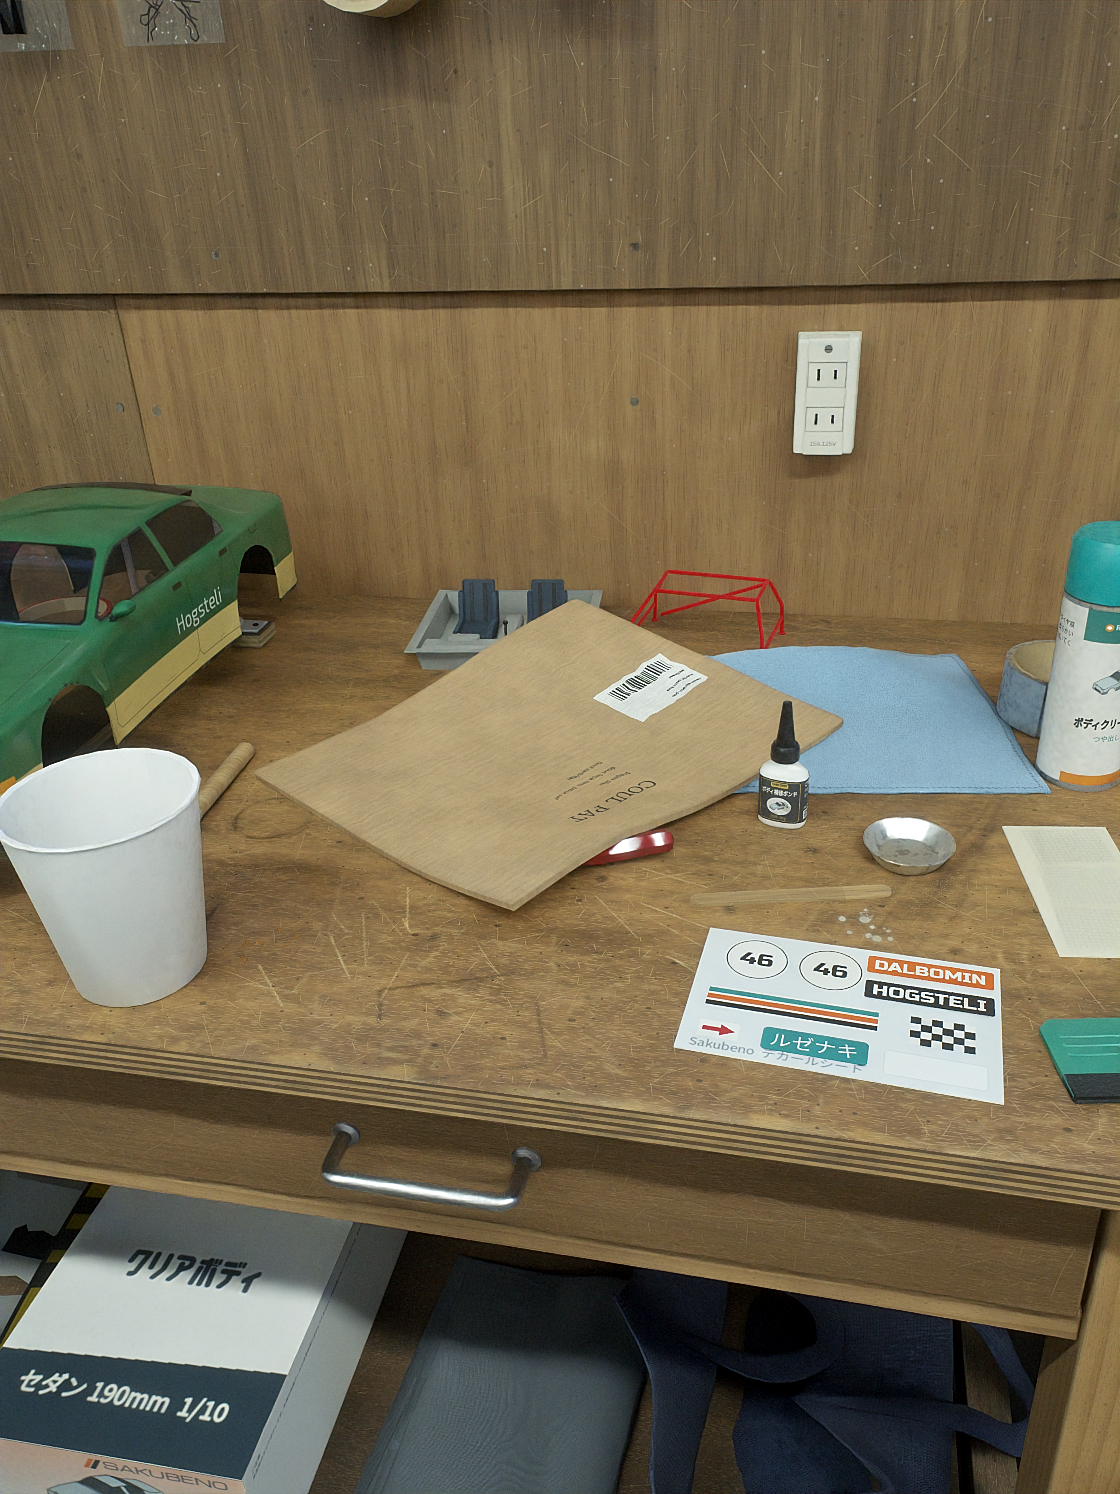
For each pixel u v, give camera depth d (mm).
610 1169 616
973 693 884
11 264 1040
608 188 909
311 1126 650
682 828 751
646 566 1060
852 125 855
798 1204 599
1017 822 741
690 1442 913
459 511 1074
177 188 979
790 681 902
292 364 1043
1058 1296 589
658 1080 560
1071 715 752
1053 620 1005
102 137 973
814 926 658
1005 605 1008
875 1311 1054
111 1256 1033
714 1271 644
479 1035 593
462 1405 1051
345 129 930
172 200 984
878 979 615
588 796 777
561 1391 1039
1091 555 706
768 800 739
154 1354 951
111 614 783
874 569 1017
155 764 641
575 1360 1062
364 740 863
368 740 863
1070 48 809
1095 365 908
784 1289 639
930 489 976
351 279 982
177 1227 1056
